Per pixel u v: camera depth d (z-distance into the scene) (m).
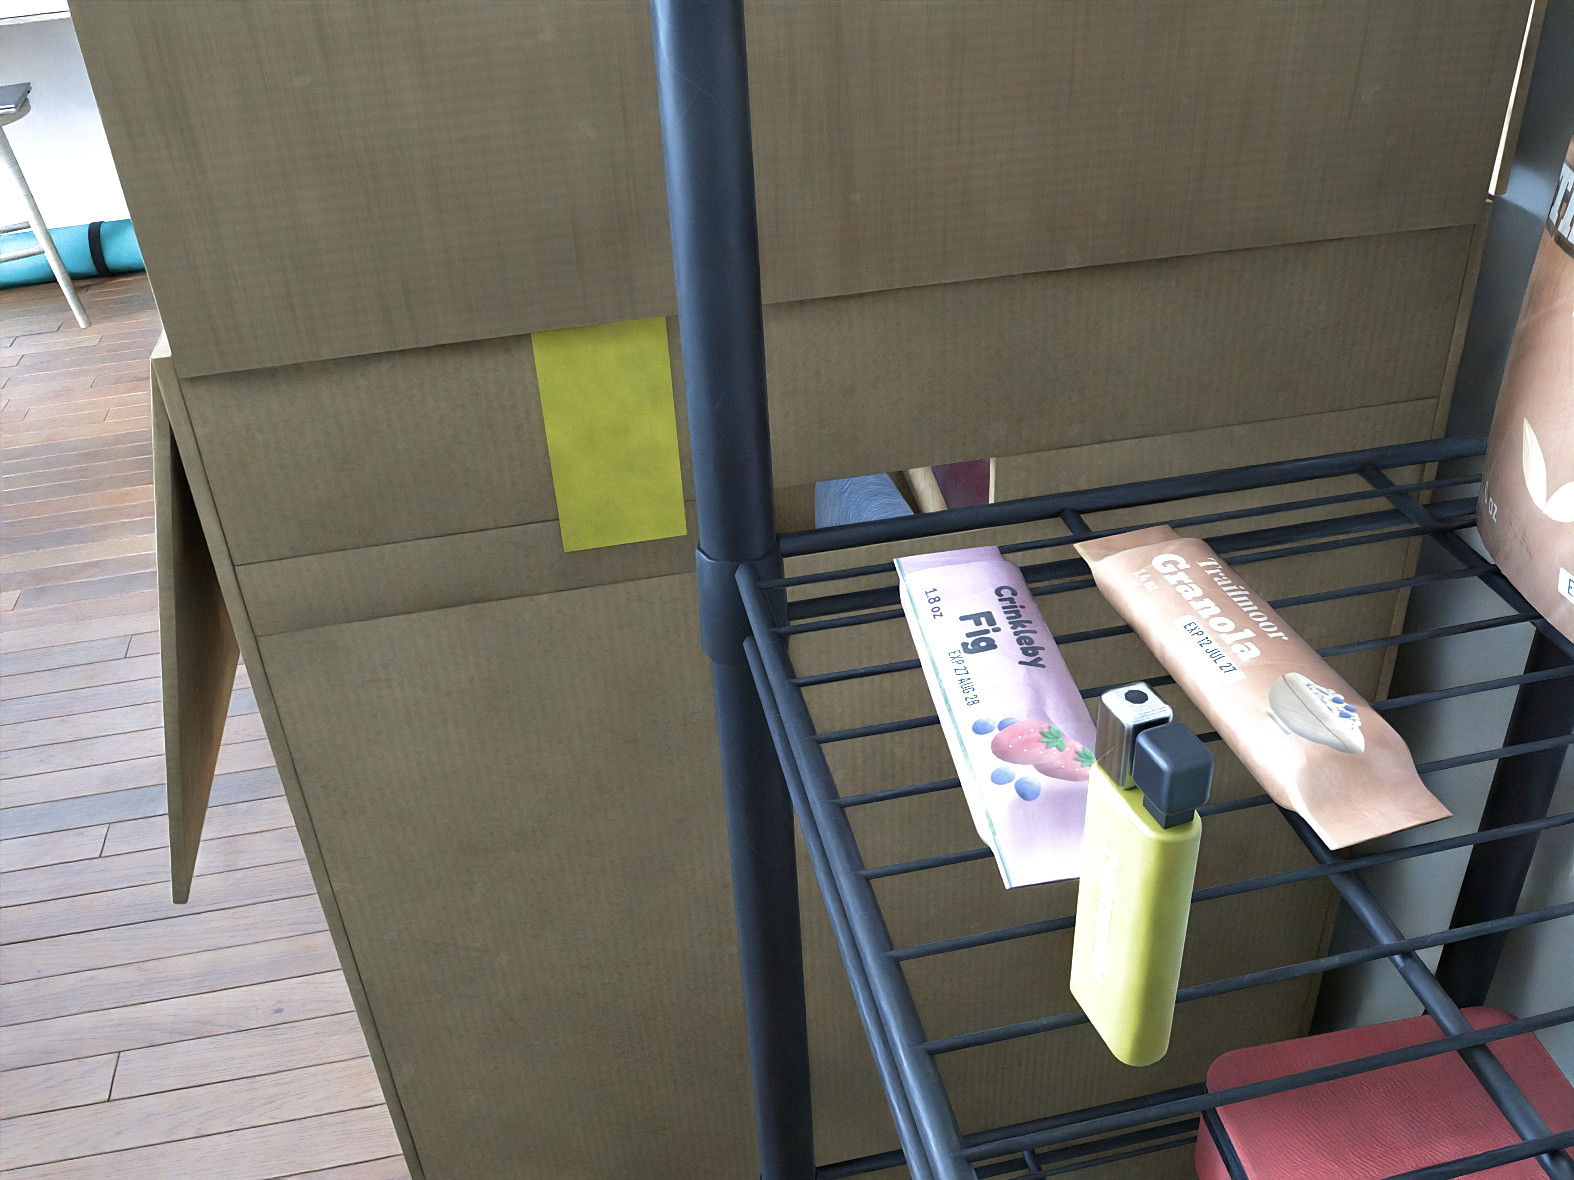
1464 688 0.376
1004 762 0.334
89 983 1.372
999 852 0.321
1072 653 0.626
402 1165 1.185
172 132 0.429
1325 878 0.743
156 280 0.453
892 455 0.554
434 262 0.470
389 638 0.550
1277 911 0.749
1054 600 0.608
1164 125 0.496
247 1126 1.223
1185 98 0.492
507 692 0.575
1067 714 0.347
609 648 0.574
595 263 0.482
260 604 0.531
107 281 3.154
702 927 0.667
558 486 0.531
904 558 0.431
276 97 0.429
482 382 0.504
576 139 0.456
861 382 0.535
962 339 0.534
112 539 2.135
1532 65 0.525
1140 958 0.261
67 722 1.741
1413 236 0.551
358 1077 1.265
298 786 0.578
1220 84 0.491
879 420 0.545
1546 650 0.559
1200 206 0.517
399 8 0.423
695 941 0.671
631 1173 0.752
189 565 0.557
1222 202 0.518
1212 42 0.482
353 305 0.472
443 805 0.598
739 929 0.547
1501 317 0.616
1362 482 0.610
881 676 0.610
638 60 0.446
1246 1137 0.561
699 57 0.365
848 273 0.503
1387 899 0.784
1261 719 0.343
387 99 0.437
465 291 0.478
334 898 0.613
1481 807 0.685
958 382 0.544
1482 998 0.661
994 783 0.329
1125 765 0.251
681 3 0.358
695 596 0.570
